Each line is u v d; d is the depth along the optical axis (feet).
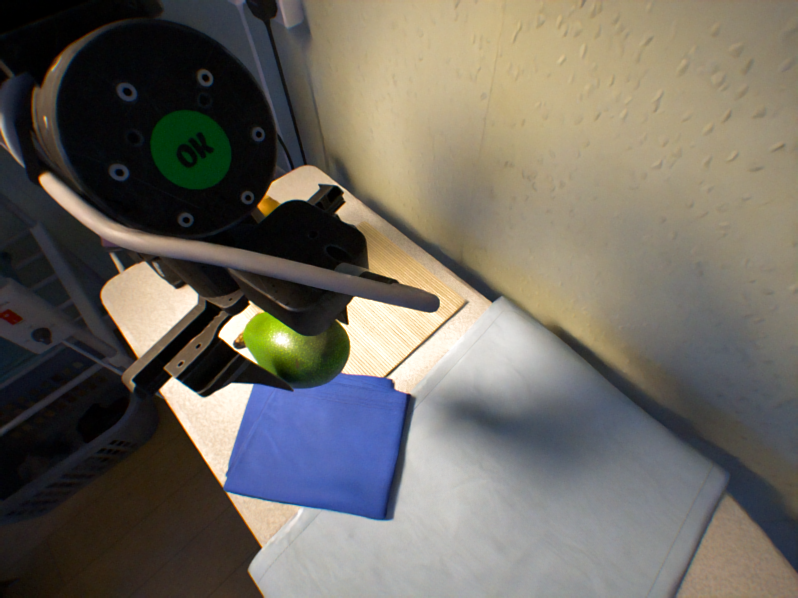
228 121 0.419
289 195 2.100
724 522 1.269
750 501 1.683
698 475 1.330
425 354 1.601
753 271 1.101
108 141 0.356
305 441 1.407
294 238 0.553
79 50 0.324
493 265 2.003
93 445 3.450
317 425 1.432
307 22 1.894
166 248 0.388
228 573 3.615
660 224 1.216
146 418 4.021
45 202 3.667
